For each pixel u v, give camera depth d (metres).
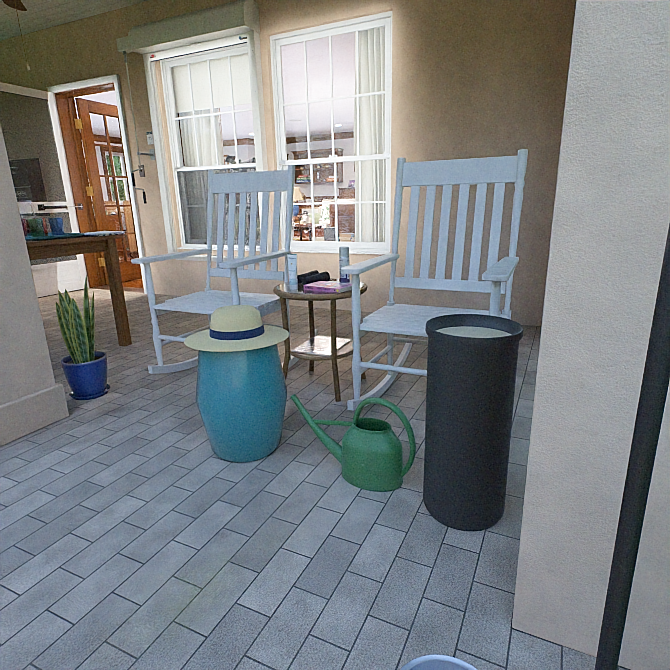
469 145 3.273
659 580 0.867
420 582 1.160
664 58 0.673
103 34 4.397
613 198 0.743
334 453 1.612
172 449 1.817
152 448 1.829
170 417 2.090
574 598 0.950
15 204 1.850
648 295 0.757
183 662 0.975
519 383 2.366
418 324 1.909
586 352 0.819
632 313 0.773
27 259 1.911
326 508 1.445
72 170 5.099
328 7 3.446
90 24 4.432
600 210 0.755
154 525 1.391
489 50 3.073
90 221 5.335
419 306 2.212
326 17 3.470
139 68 4.320
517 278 3.364
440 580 1.164
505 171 2.020
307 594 1.133
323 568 1.211
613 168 0.733
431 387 1.291
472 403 1.212
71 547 1.312
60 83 4.794
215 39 3.851
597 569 0.913
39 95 4.708
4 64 5.073
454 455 1.271
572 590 0.947
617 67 0.699
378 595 1.125
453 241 3.492
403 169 2.213
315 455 1.746
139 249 4.882
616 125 0.717
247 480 1.601
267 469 1.664
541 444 0.896
